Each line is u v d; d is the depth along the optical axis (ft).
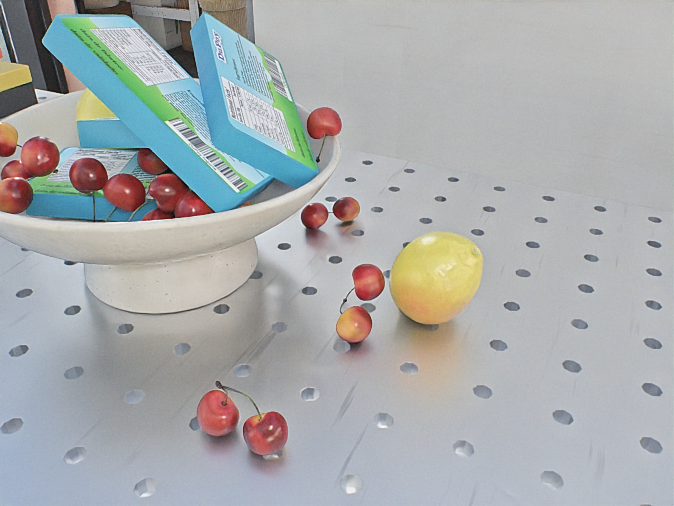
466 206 1.975
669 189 4.288
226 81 1.317
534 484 1.089
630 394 1.278
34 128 1.646
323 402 1.248
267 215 1.222
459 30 4.324
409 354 1.374
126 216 1.376
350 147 5.185
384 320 1.475
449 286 1.322
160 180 1.220
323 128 1.478
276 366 1.335
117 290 1.473
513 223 1.885
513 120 4.493
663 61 3.901
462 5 4.230
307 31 4.805
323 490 1.072
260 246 1.752
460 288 1.328
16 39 5.958
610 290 1.592
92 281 1.521
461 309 1.388
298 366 1.336
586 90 4.180
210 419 1.127
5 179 1.307
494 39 4.257
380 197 2.020
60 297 1.535
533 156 4.570
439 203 1.990
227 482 1.084
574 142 4.392
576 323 1.497
